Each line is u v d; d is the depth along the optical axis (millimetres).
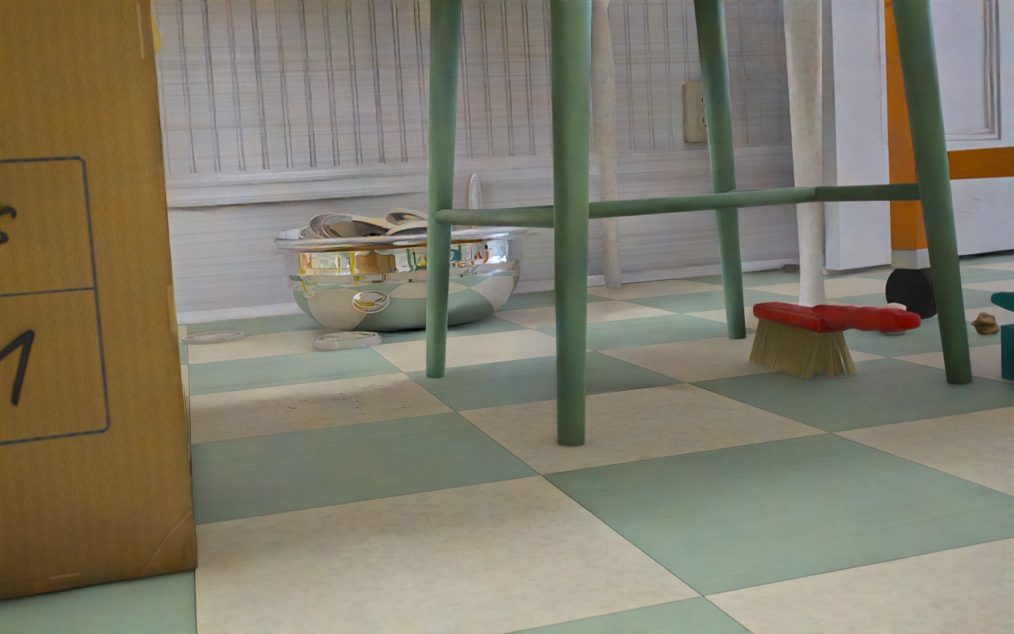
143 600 520
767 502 613
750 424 805
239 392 1078
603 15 1848
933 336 1158
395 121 1853
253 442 849
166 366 546
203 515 657
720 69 1166
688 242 2020
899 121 1252
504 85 1907
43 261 525
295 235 1617
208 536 614
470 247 1427
